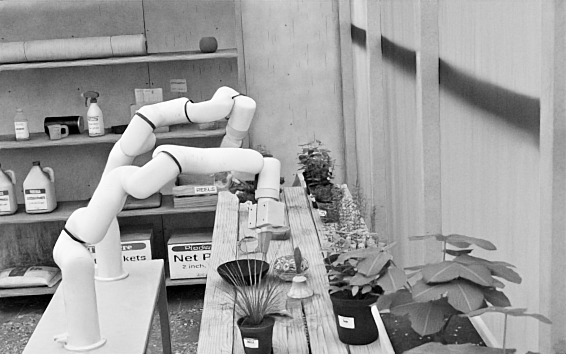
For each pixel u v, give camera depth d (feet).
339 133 17.378
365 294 8.041
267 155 13.308
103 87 16.969
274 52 16.969
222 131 15.863
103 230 8.666
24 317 16.336
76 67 16.861
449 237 4.541
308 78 17.110
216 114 9.900
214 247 11.175
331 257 9.113
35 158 17.214
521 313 3.592
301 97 17.186
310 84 17.137
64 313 9.792
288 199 13.407
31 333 15.547
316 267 10.184
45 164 17.249
